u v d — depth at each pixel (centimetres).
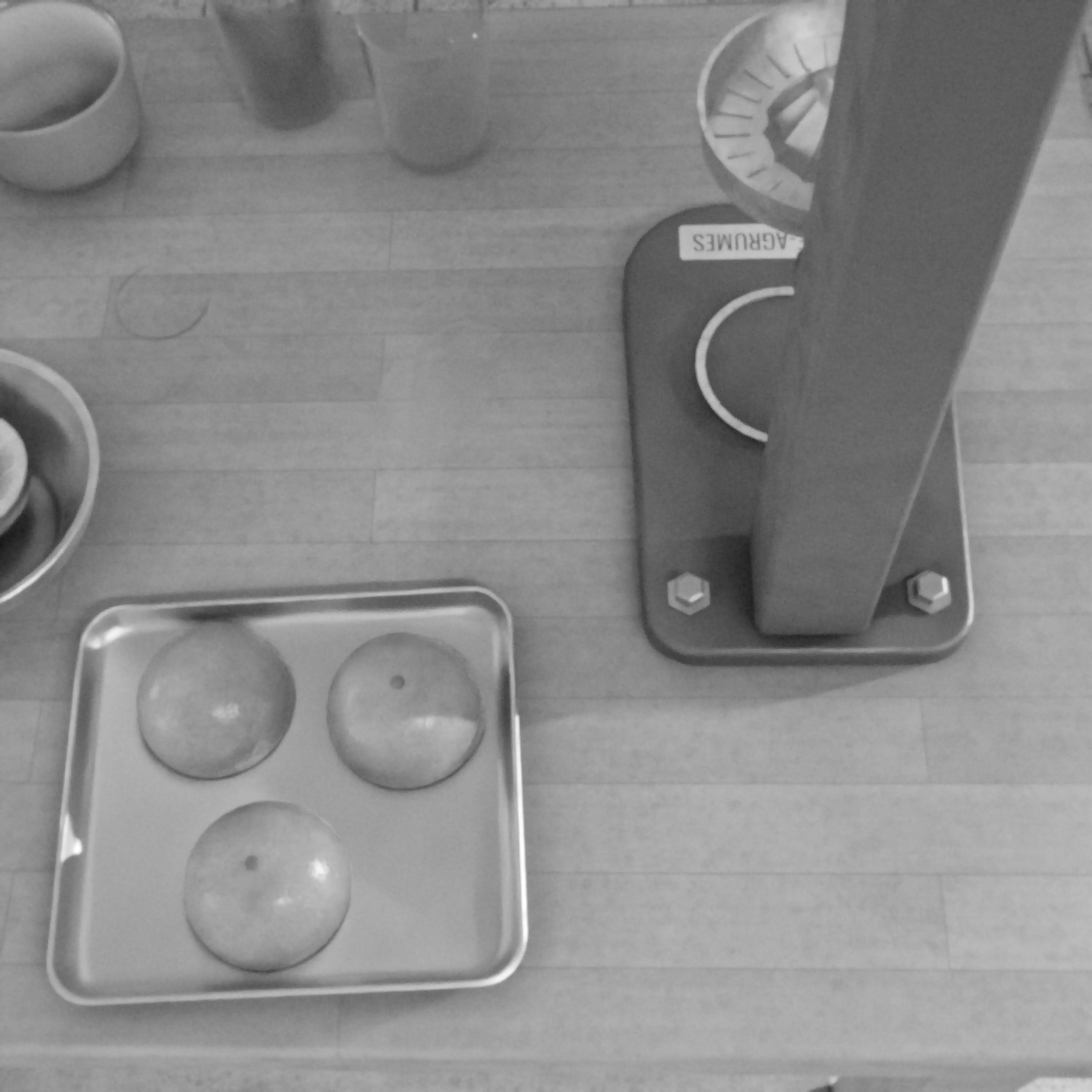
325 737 71.5
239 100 90.0
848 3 43.6
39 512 78.0
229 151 88.3
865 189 43.9
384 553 76.0
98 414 80.6
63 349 82.6
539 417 79.1
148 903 68.4
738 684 71.9
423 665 69.1
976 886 67.1
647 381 77.6
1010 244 82.5
